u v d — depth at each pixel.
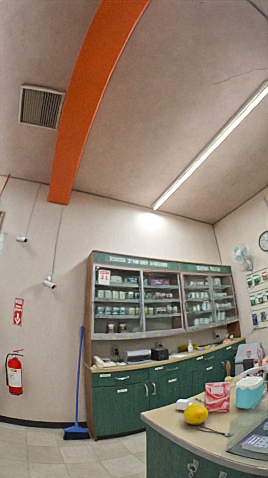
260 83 1.174
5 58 0.930
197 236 3.297
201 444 0.260
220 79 1.244
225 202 2.981
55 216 2.334
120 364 1.555
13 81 1.162
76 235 2.343
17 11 0.557
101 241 2.456
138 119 1.703
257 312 2.276
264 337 2.020
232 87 1.292
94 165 2.249
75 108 1.295
